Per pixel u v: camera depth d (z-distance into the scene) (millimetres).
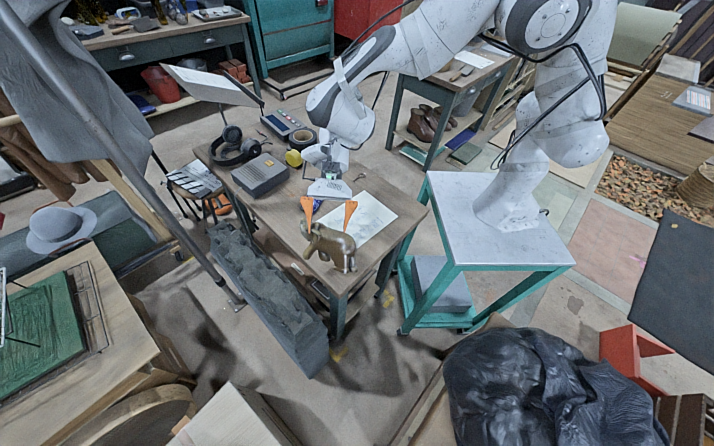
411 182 2261
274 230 821
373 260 774
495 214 834
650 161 2693
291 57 3092
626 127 2678
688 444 964
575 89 495
